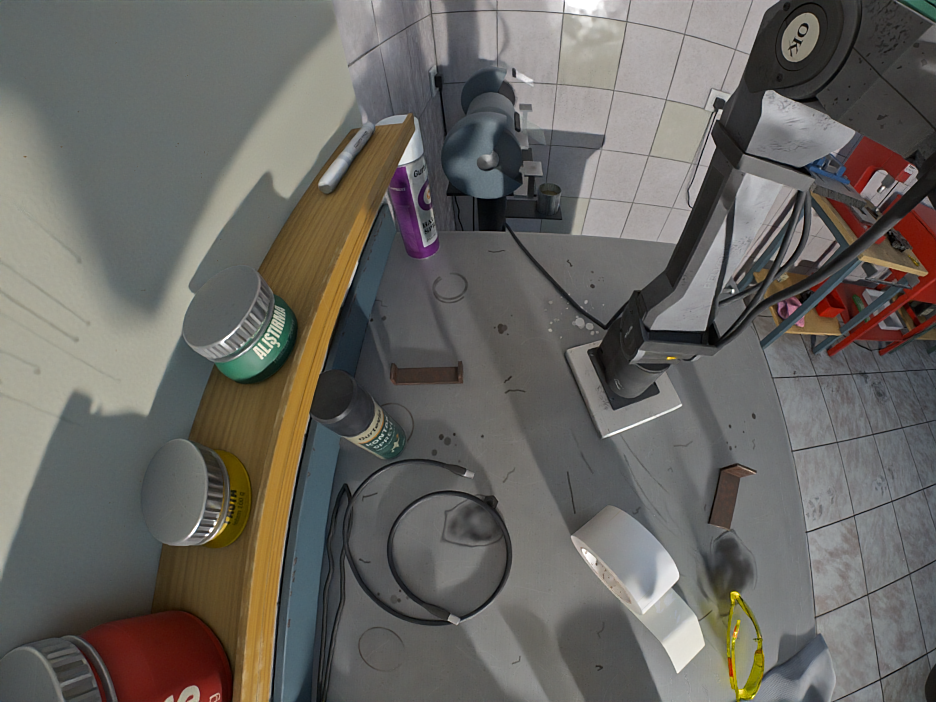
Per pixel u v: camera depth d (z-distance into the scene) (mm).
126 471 103
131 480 105
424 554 332
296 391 159
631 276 544
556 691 237
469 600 302
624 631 271
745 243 201
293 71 214
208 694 65
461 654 267
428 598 303
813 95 83
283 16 176
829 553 840
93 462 85
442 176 1104
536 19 713
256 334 150
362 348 481
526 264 560
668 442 392
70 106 61
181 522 96
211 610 99
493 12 702
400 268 564
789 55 84
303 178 268
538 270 553
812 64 74
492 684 246
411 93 652
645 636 264
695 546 316
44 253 65
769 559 288
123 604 79
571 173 1197
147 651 58
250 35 152
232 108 160
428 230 525
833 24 58
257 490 136
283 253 227
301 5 191
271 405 162
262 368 160
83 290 85
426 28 686
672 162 1085
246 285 149
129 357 112
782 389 1291
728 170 169
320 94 265
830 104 73
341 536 339
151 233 121
